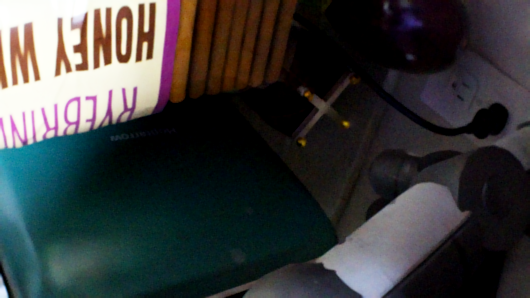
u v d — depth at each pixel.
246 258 0.309
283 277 0.112
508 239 0.118
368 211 0.250
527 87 0.341
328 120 0.518
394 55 0.341
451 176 0.122
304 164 0.568
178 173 0.346
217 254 0.302
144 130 0.375
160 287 0.272
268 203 0.351
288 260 0.338
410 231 0.114
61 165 0.317
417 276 0.109
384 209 0.127
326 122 0.521
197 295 0.298
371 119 0.468
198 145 0.380
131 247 0.282
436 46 0.322
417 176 0.145
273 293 0.107
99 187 0.311
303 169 0.572
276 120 0.421
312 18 0.478
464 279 0.118
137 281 0.268
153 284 0.271
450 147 0.421
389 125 0.477
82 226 0.283
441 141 0.428
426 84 0.422
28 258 0.266
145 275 0.272
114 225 0.291
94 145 0.343
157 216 0.308
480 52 0.371
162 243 0.292
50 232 0.275
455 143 0.415
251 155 0.392
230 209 0.334
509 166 0.123
